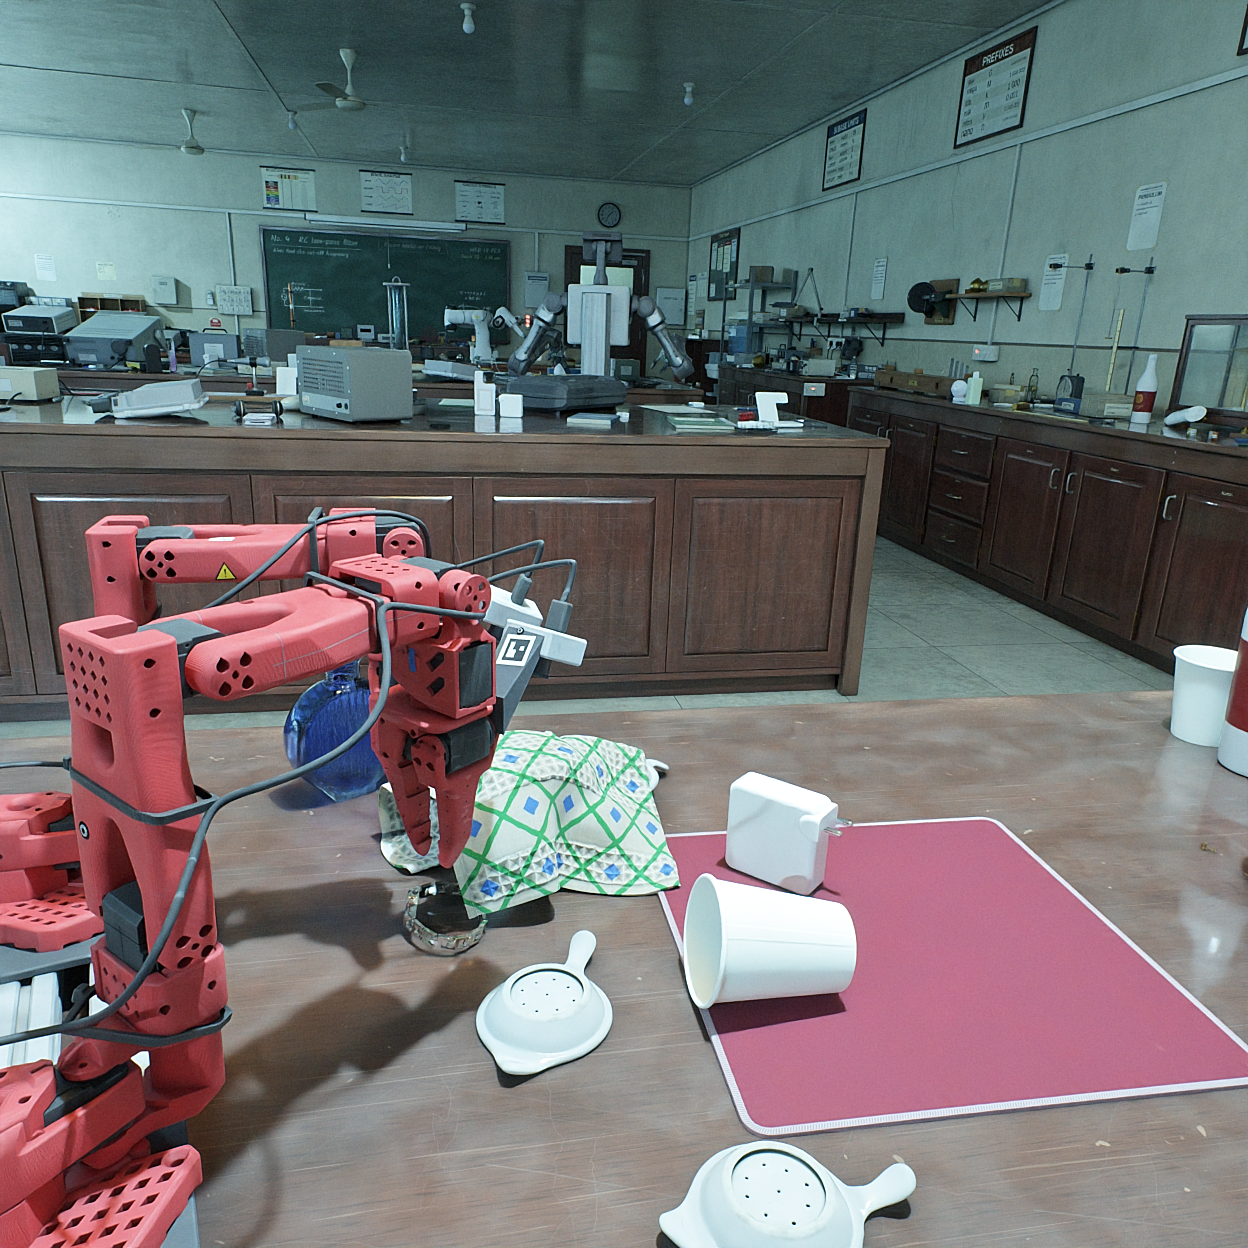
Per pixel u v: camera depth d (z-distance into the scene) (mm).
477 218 12506
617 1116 526
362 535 587
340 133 10291
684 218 13007
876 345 7709
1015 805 894
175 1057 441
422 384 4932
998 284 5812
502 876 677
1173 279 4662
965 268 6427
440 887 729
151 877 388
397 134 10192
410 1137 508
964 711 1114
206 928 412
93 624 393
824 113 8415
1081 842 834
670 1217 456
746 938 580
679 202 12935
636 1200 477
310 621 426
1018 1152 515
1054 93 5510
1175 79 4641
